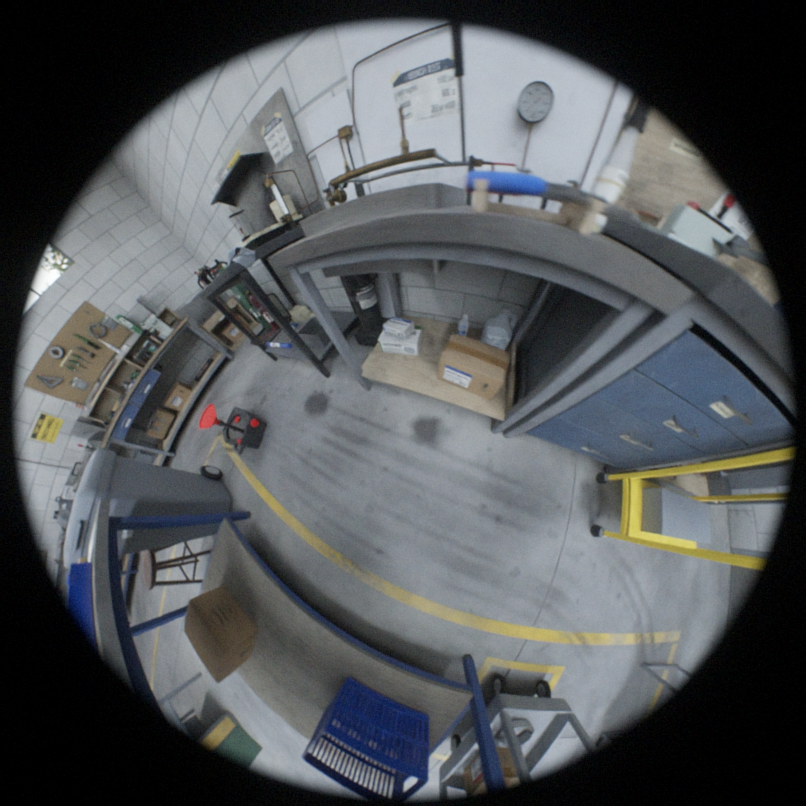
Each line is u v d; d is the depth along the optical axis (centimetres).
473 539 61.5
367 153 26.5
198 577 52.5
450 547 61.6
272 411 111.2
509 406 69.4
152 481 36.4
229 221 55.5
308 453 91.6
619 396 25.2
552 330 56.8
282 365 134.6
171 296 88.3
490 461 76.4
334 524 72.1
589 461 64.4
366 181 30.4
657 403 18.4
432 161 26.7
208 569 43.2
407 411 95.0
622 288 10.4
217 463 97.9
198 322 126.9
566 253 11.9
